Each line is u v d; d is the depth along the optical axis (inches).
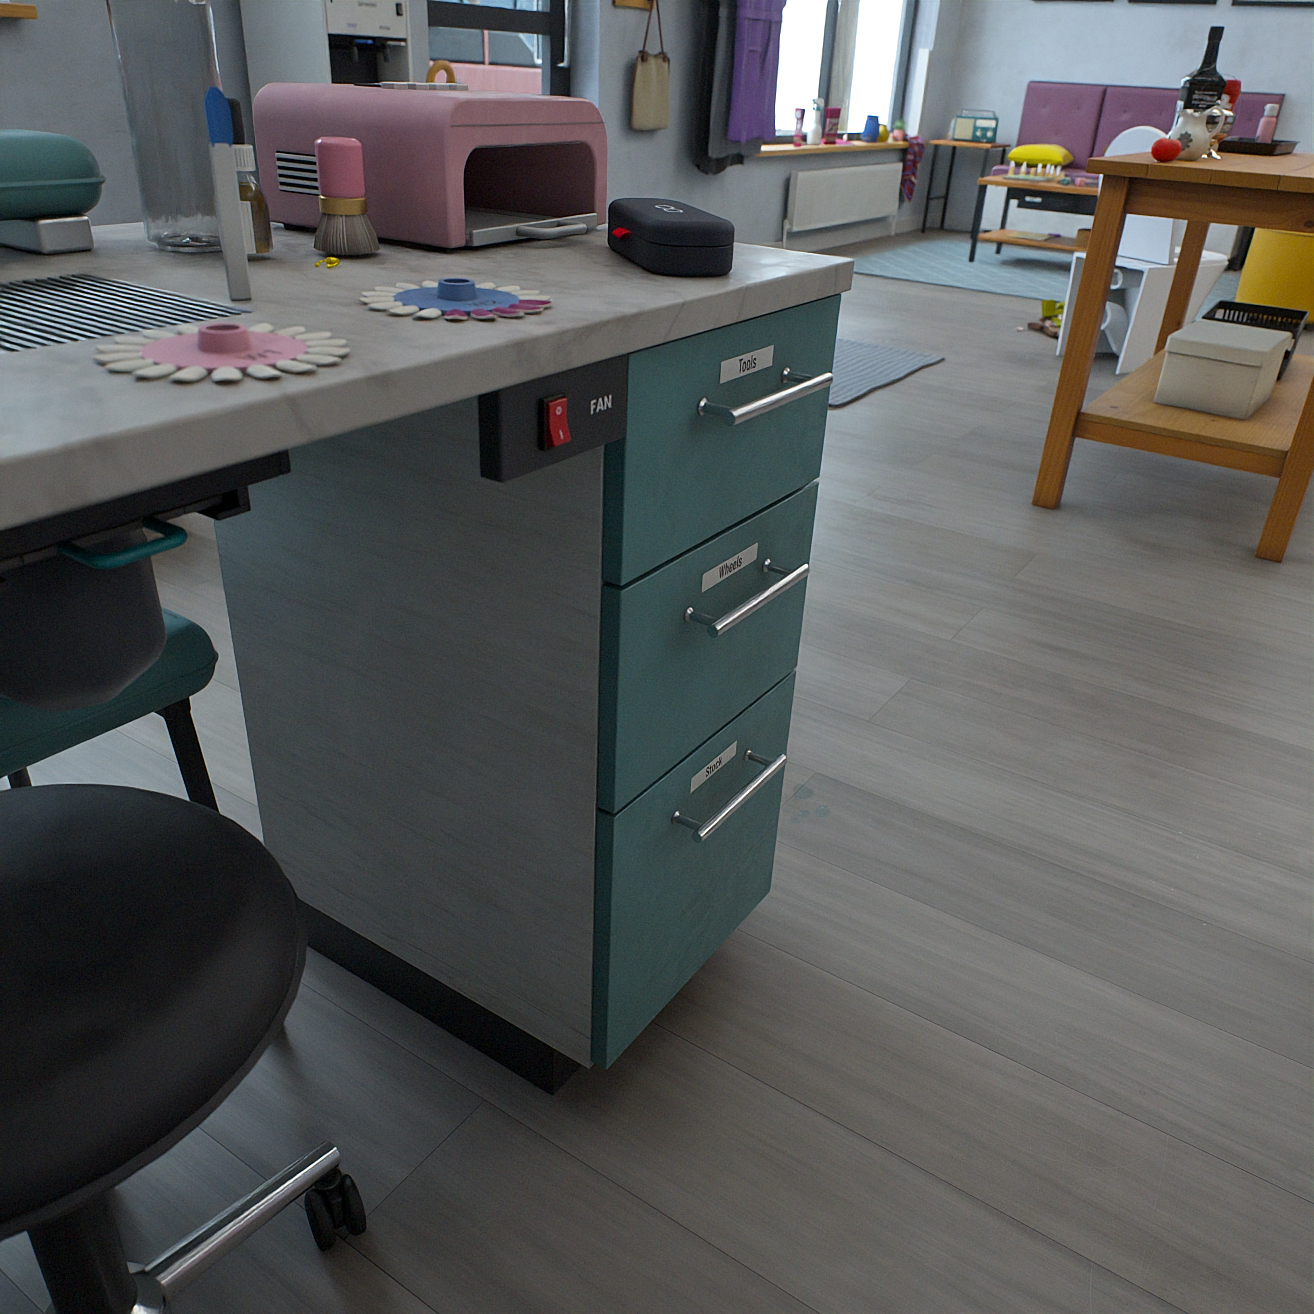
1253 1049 46.74
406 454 33.70
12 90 105.98
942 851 57.71
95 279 27.47
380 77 128.32
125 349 20.91
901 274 225.86
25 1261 36.11
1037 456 120.15
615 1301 35.90
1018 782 63.77
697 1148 41.13
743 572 37.28
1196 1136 42.69
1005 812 61.08
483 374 23.31
